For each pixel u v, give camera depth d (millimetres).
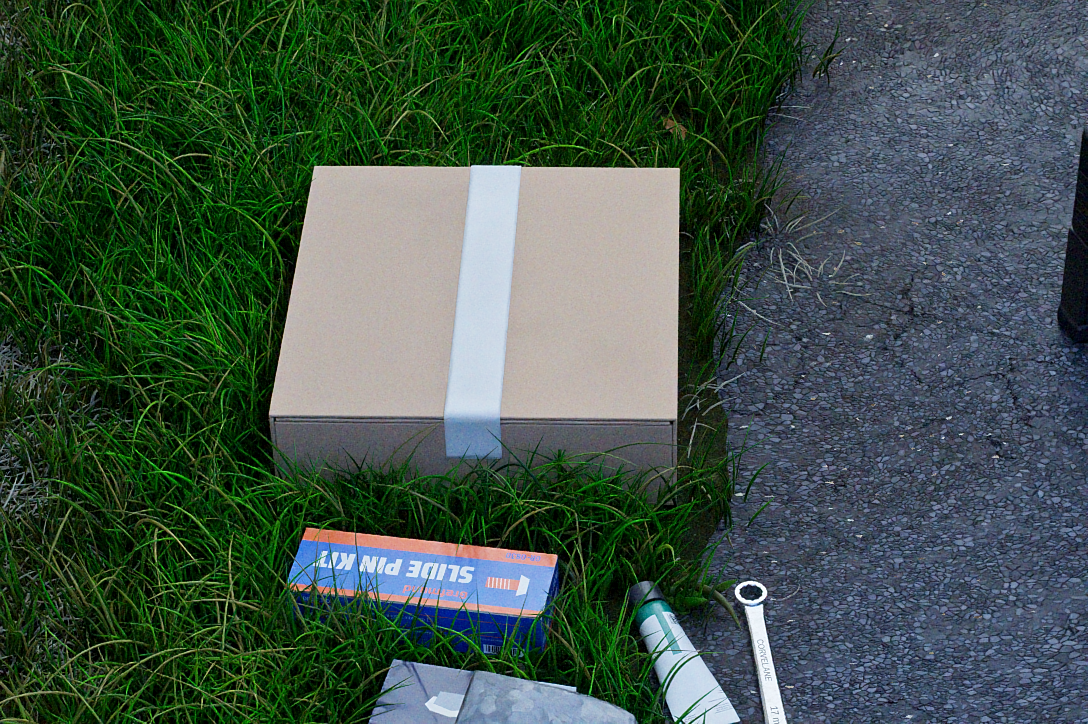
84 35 2903
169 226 2742
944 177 2832
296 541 2375
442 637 2320
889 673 2296
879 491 2468
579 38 2950
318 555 2348
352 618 2281
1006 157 2857
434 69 2918
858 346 2626
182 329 2534
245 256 2693
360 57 2927
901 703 2270
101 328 2644
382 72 2958
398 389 2436
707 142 2810
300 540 2366
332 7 3007
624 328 2494
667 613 2315
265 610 2305
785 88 2964
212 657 2234
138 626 2298
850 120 2915
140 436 2468
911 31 3044
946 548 2410
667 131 2906
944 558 2400
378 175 2685
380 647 2273
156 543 2399
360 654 2229
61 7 3115
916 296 2683
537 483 2384
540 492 2457
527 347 2477
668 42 2985
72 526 2436
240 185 2744
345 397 2429
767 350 2624
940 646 2319
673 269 2559
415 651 2240
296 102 2854
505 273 2559
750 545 2418
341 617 2292
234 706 2197
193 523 2402
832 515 2446
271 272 2666
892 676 2293
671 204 2637
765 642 2316
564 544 2372
